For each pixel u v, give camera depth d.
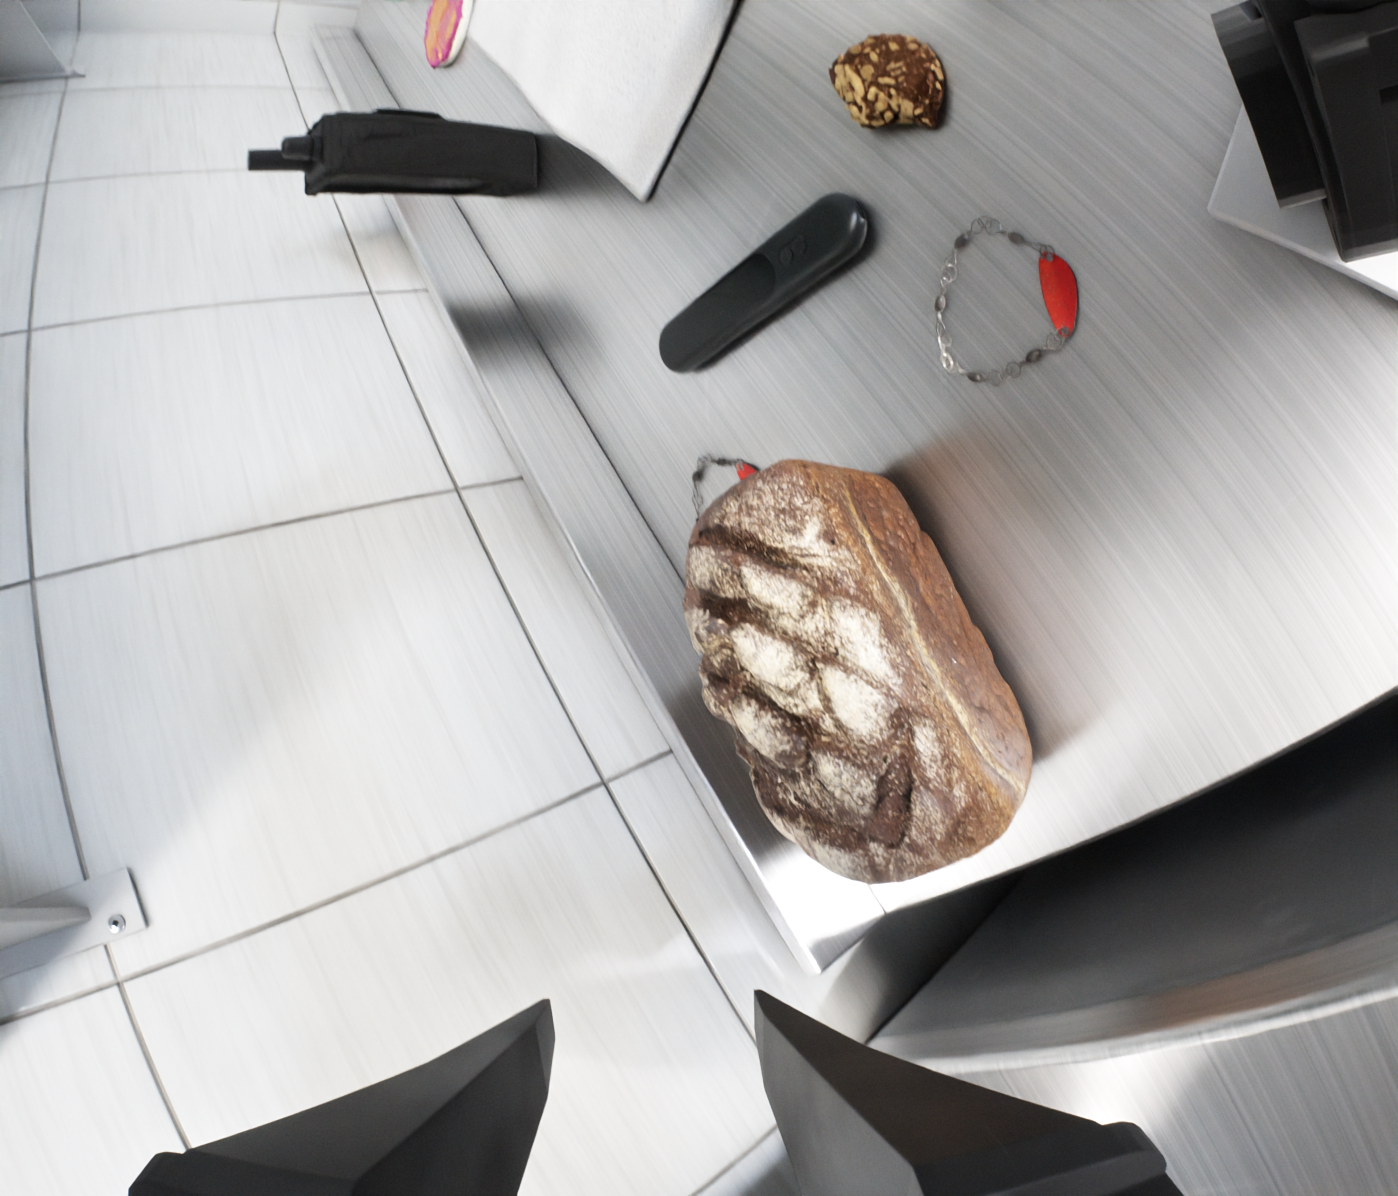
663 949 0.326
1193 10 0.162
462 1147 0.077
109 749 0.252
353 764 0.308
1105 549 0.242
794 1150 0.096
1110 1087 0.171
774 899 0.345
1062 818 0.277
